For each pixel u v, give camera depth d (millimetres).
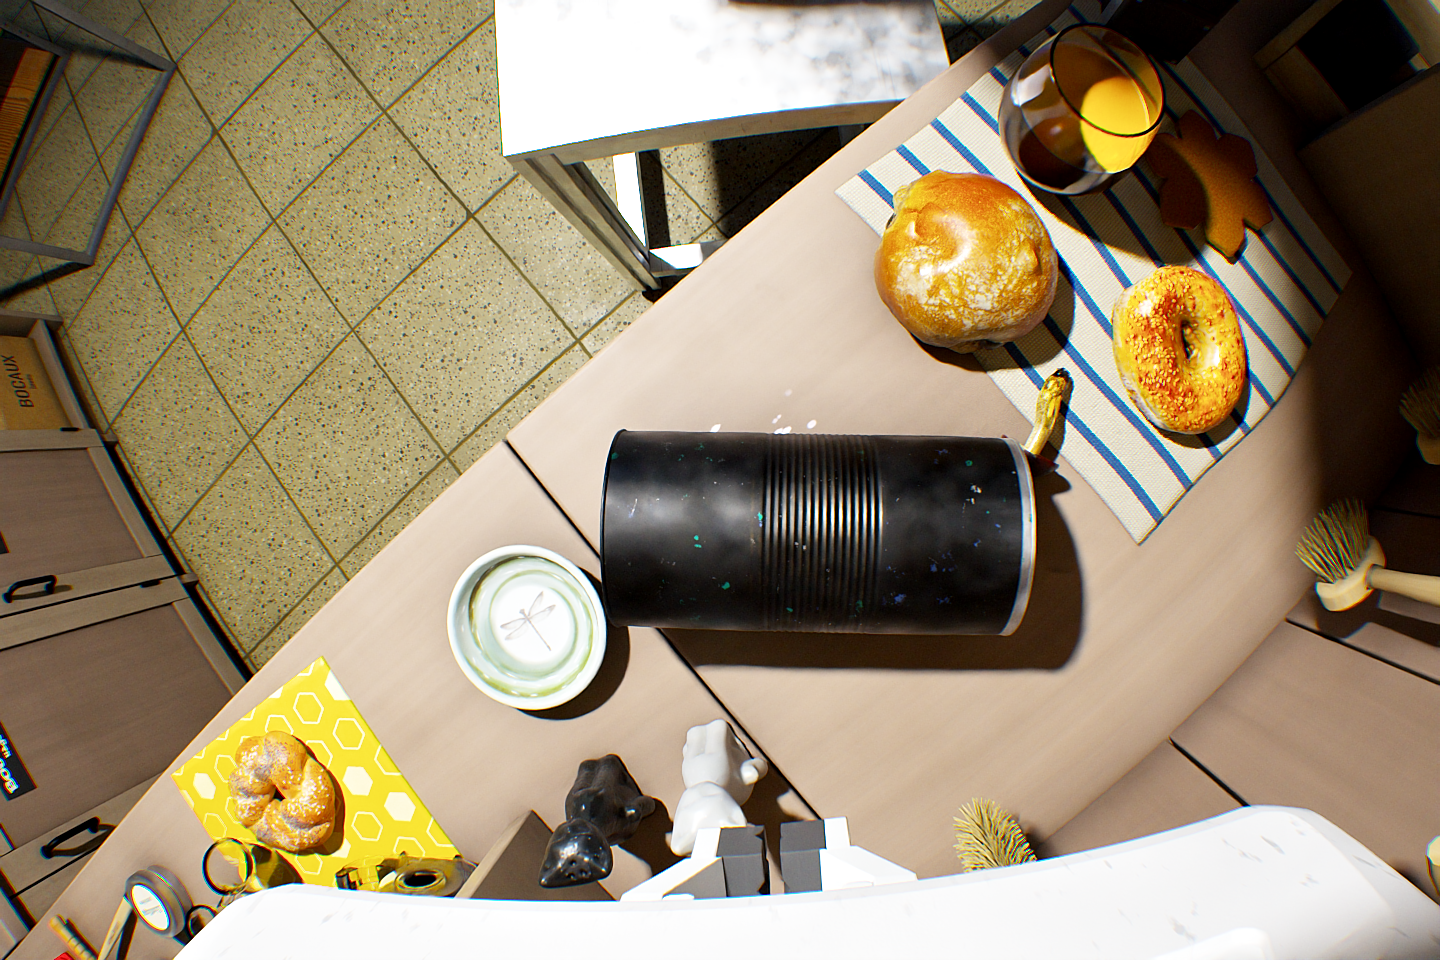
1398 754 251
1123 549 448
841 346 462
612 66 652
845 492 374
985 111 441
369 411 1425
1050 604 455
